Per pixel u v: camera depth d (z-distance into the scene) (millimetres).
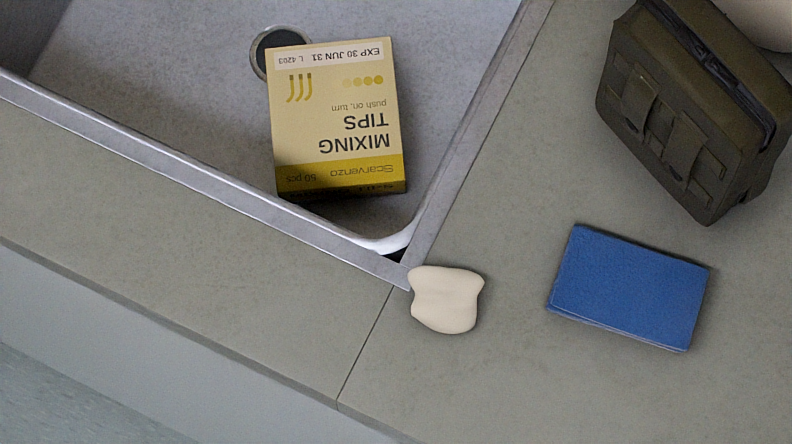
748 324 1419
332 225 1448
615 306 1406
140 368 1889
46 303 1799
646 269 1413
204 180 1458
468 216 1447
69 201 1457
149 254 1443
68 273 1456
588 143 1463
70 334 1909
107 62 1697
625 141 1448
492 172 1457
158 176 1461
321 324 1425
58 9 1691
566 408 1403
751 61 1276
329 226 1447
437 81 1685
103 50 1700
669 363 1411
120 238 1447
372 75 1641
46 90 1484
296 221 1447
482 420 1401
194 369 1733
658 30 1287
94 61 1697
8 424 2324
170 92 1687
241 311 1429
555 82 1478
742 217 1443
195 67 1694
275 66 1644
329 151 1624
